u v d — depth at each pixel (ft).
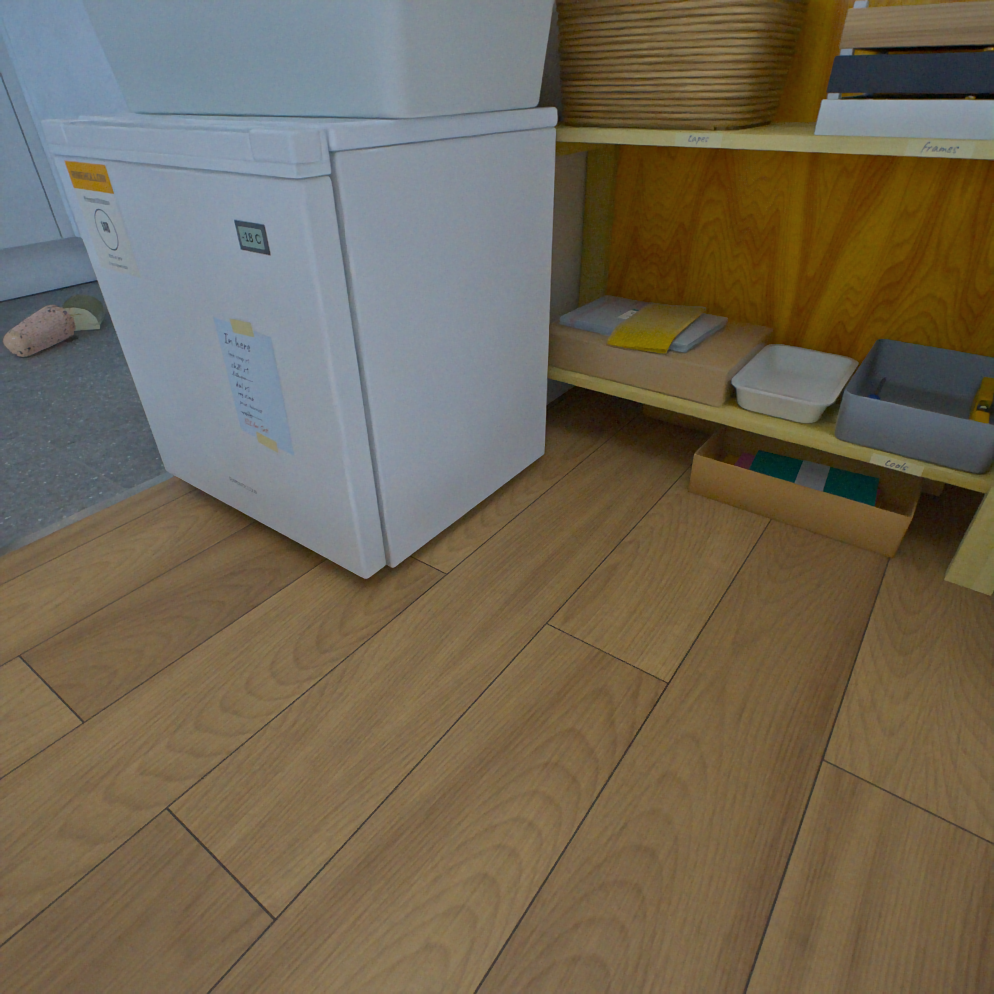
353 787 1.960
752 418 3.003
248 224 1.989
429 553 2.924
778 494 3.027
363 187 1.960
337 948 1.596
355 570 2.624
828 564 2.819
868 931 1.612
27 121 5.948
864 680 2.278
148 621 2.579
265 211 1.916
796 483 3.136
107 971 1.562
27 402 4.386
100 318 5.718
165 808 1.912
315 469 2.441
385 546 2.688
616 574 2.782
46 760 2.053
